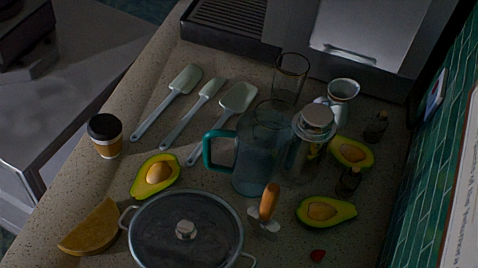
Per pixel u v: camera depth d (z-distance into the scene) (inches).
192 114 47.26
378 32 43.70
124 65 53.55
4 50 47.55
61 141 49.50
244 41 49.39
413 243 31.97
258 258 40.65
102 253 39.81
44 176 71.69
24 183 48.12
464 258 20.25
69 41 54.89
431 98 41.35
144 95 48.48
